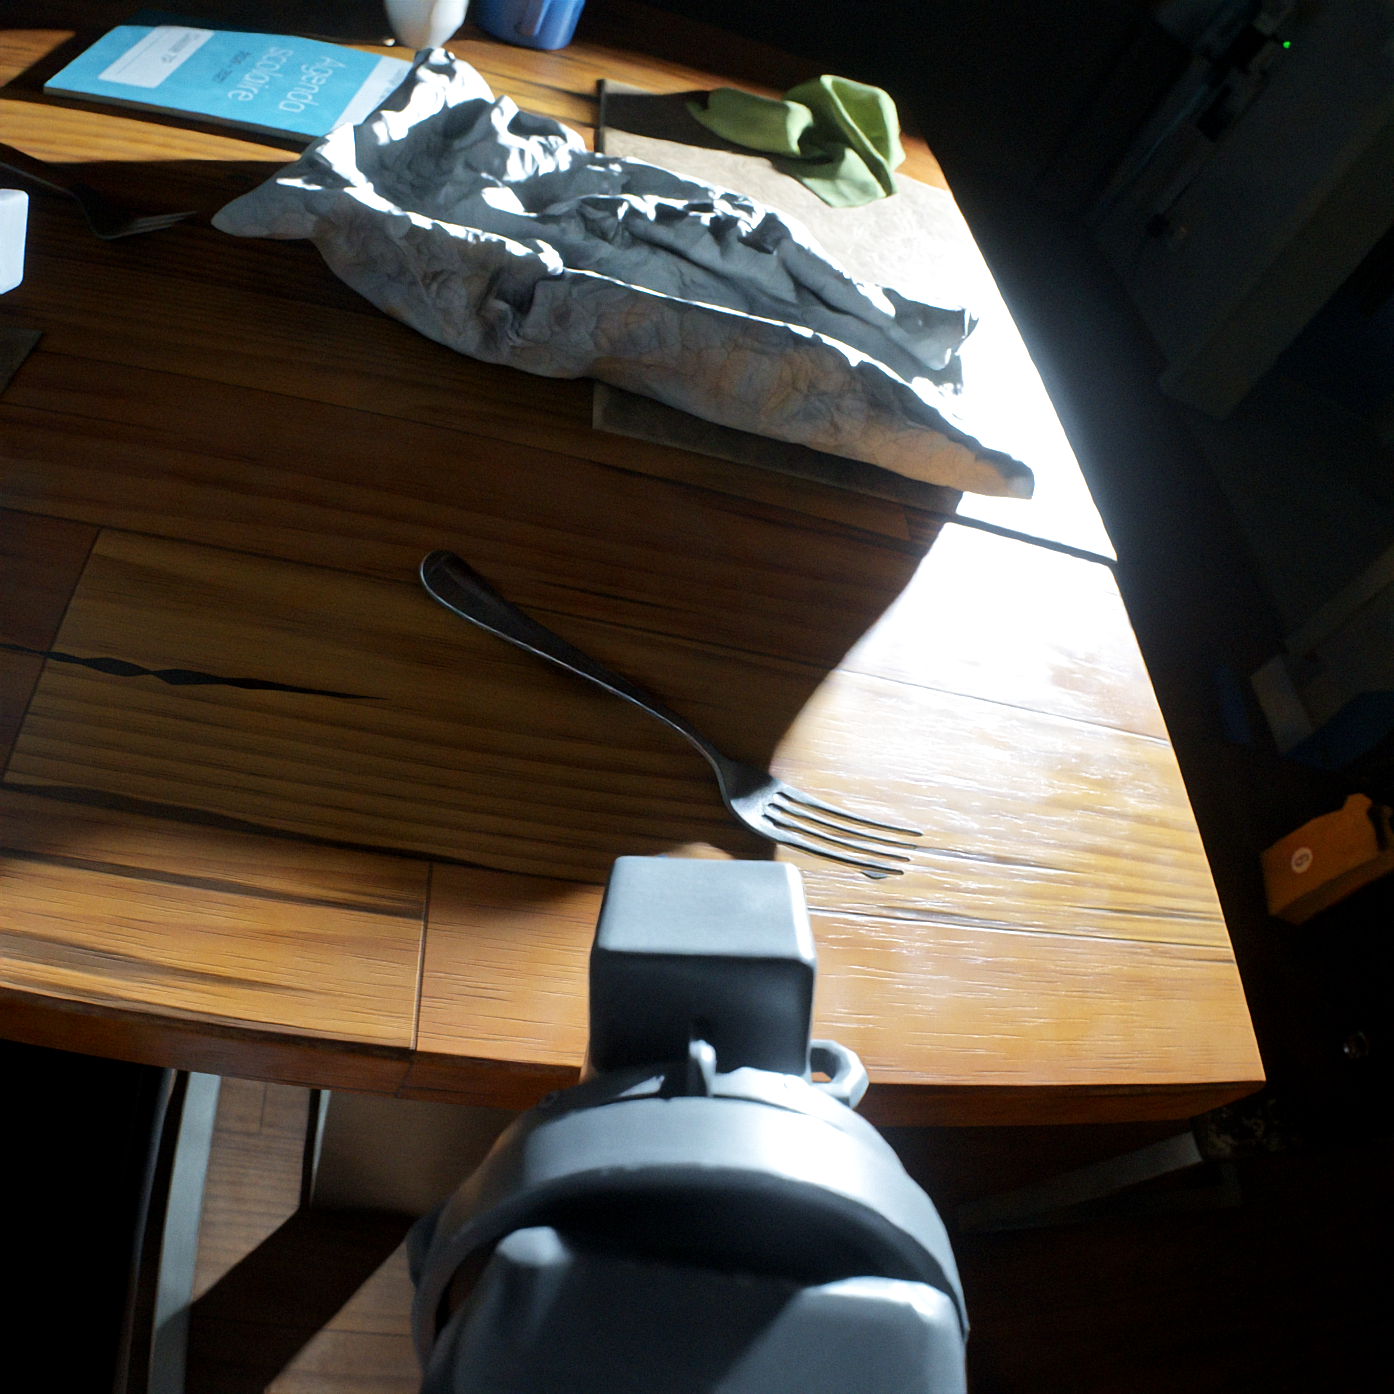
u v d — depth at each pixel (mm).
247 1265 827
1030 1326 1042
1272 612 2127
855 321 527
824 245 648
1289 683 1831
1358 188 2011
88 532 335
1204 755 961
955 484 492
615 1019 141
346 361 430
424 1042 284
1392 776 1117
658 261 464
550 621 387
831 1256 106
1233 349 2431
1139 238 2757
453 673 359
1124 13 2450
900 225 715
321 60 579
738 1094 124
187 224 449
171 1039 267
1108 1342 1057
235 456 378
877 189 719
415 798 326
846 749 403
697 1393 90
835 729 407
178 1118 879
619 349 427
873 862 376
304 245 468
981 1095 339
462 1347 92
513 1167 113
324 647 346
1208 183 2475
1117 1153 1214
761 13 2475
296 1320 815
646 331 427
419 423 423
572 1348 91
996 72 2604
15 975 249
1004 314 688
